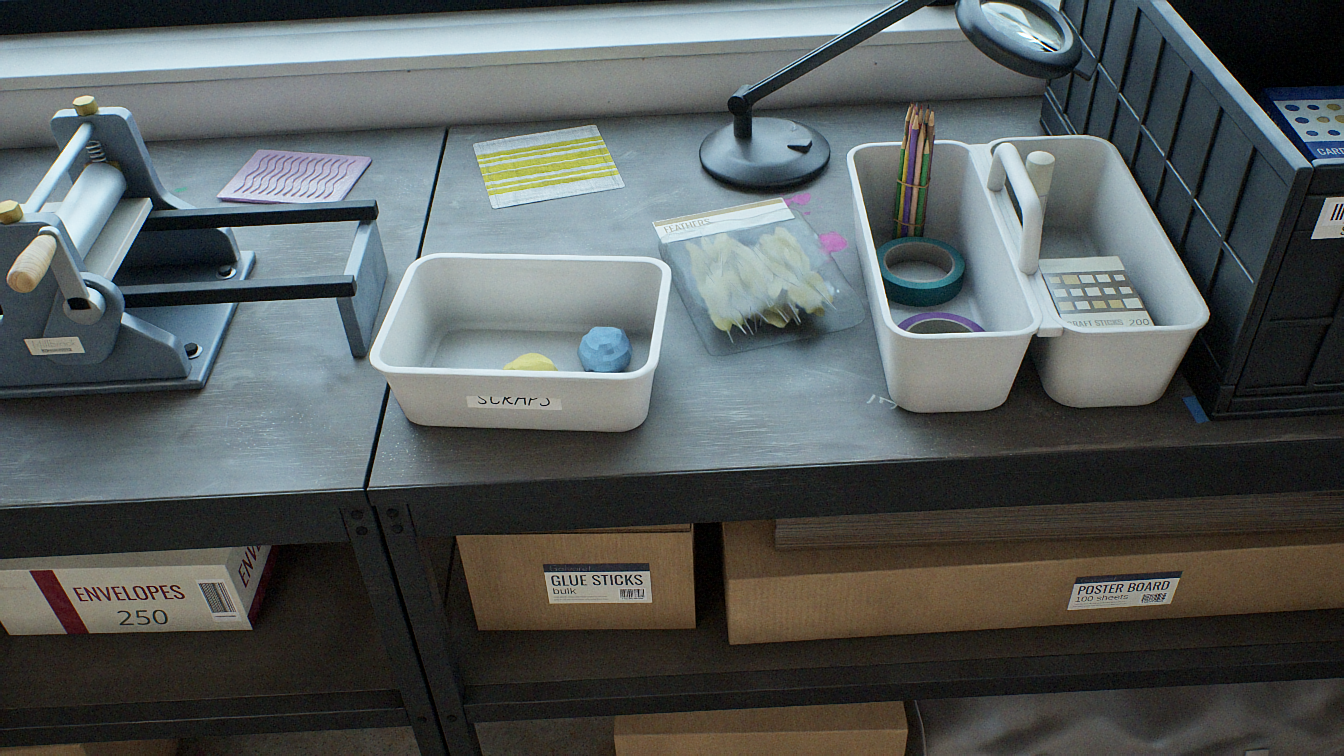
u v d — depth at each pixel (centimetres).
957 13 124.3
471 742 137.8
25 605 139.5
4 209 107.0
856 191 124.0
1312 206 95.6
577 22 161.7
